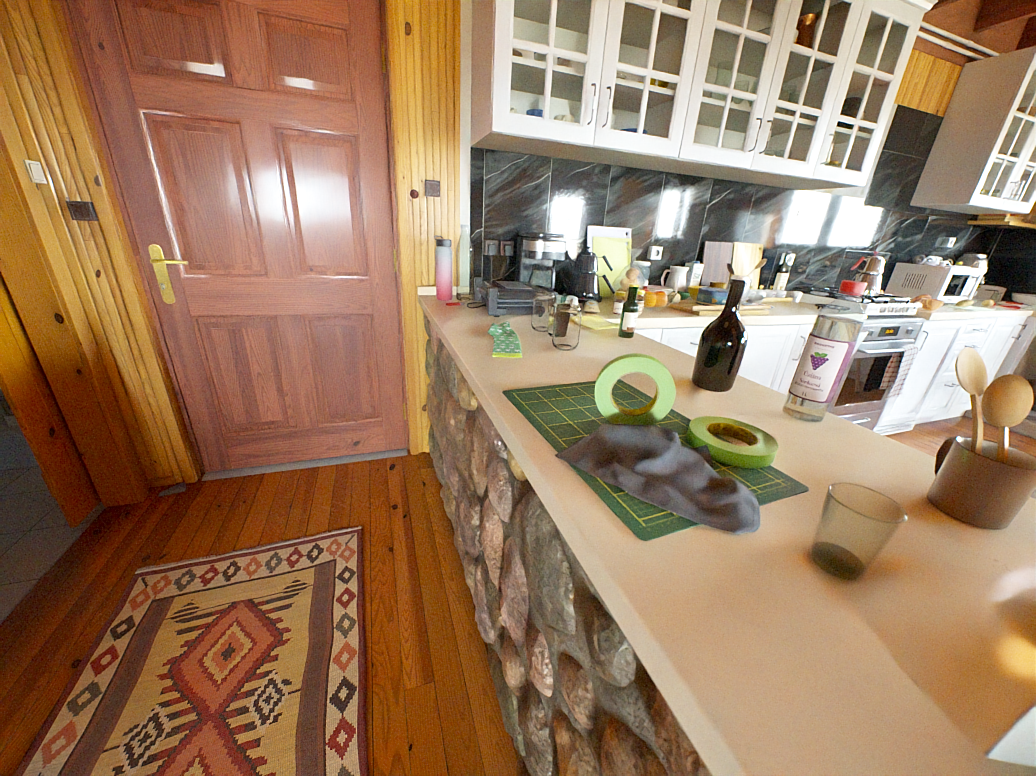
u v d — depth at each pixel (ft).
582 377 3.015
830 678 0.997
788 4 5.220
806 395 2.405
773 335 6.456
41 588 4.276
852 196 8.357
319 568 4.744
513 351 3.518
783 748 0.851
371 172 5.509
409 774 3.008
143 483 5.708
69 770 2.882
